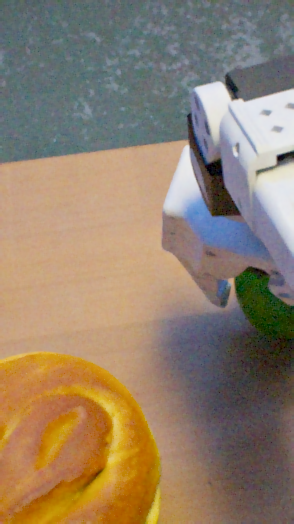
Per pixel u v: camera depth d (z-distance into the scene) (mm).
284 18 1743
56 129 1655
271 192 407
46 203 651
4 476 518
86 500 523
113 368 600
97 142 1642
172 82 1690
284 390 591
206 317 613
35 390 540
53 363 552
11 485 517
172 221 516
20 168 663
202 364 600
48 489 516
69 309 618
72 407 536
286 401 589
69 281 626
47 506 517
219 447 577
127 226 642
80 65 1711
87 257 633
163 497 566
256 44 1720
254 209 420
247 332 608
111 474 529
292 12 1748
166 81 1692
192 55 1714
